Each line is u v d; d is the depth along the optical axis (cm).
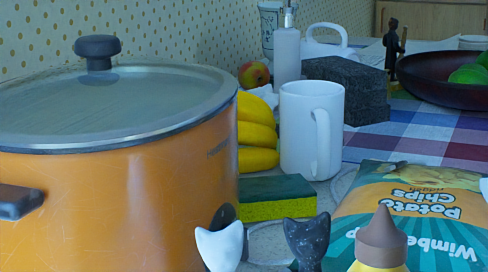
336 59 123.2
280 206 80.5
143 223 56.5
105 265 56.0
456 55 137.3
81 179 53.4
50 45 94.3
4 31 85.8
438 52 136.8
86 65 64.8
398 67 124.0
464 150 102.7
